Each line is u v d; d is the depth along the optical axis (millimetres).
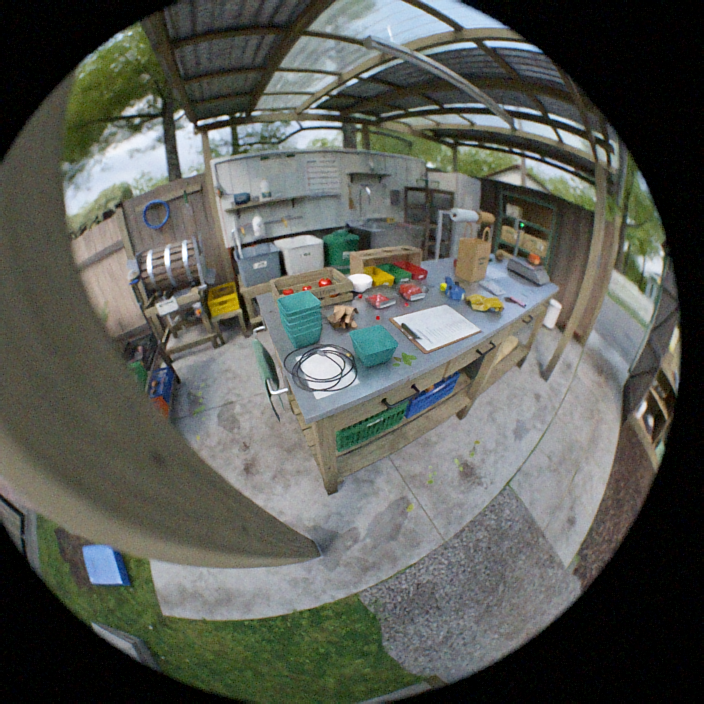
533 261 1129
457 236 2641
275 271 2165
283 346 752
